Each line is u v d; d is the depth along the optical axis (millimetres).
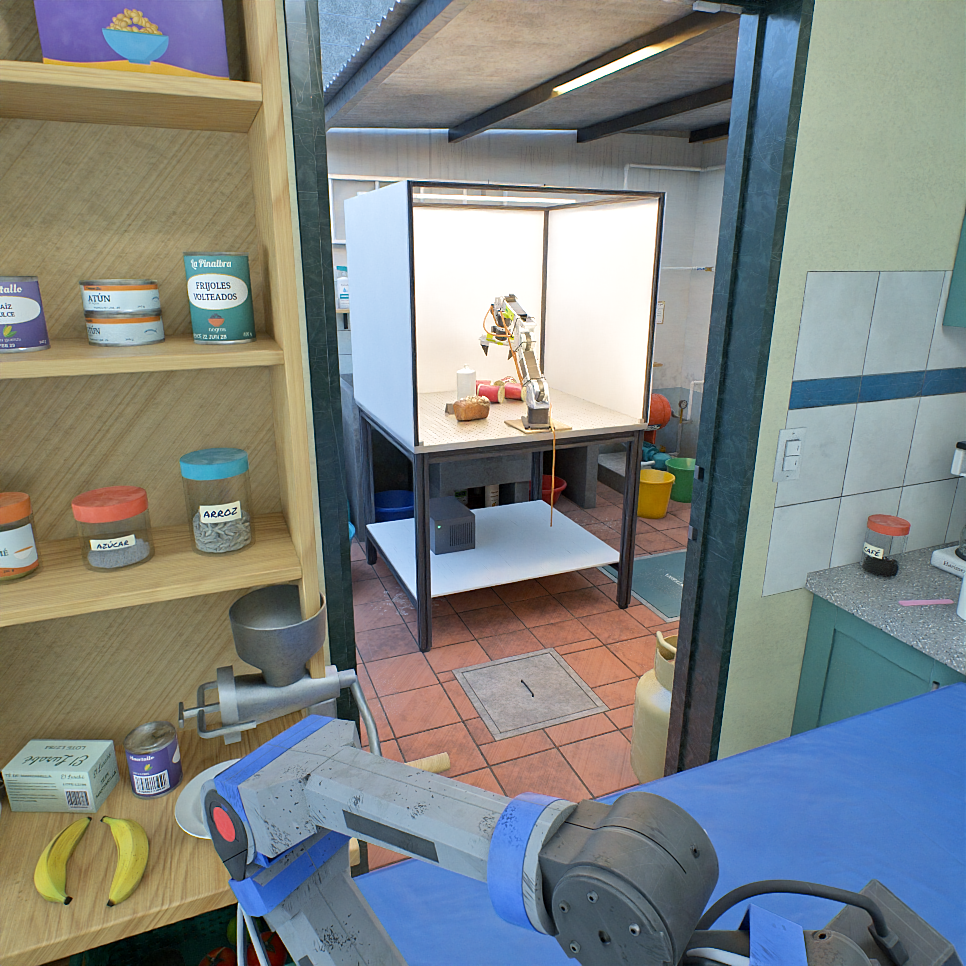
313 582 907
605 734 2426
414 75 2856
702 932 301
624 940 274
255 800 411
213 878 865
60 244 883
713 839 879
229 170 931
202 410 1004
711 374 1511
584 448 4481
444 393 3638
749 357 1401
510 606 3306
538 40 2421
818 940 265
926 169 1409
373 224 2785
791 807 931
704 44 2581
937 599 1493
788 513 1537
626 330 3089
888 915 326
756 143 1322
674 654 2132
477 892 805
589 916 283
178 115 807
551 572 3123
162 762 982
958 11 1327
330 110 3231
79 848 907
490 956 731
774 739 1752
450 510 3371
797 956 252
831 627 1602
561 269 3558
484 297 3626
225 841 448
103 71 675
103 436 964
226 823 441
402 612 3248
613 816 313
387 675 2760
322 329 1043
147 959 1099
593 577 3609
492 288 3629
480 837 332
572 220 3406
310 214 992
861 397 1521
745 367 1414
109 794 998
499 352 3748
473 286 3586
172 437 999
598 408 3298
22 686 1018
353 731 453
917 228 1445
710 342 1503
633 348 3055
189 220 930
